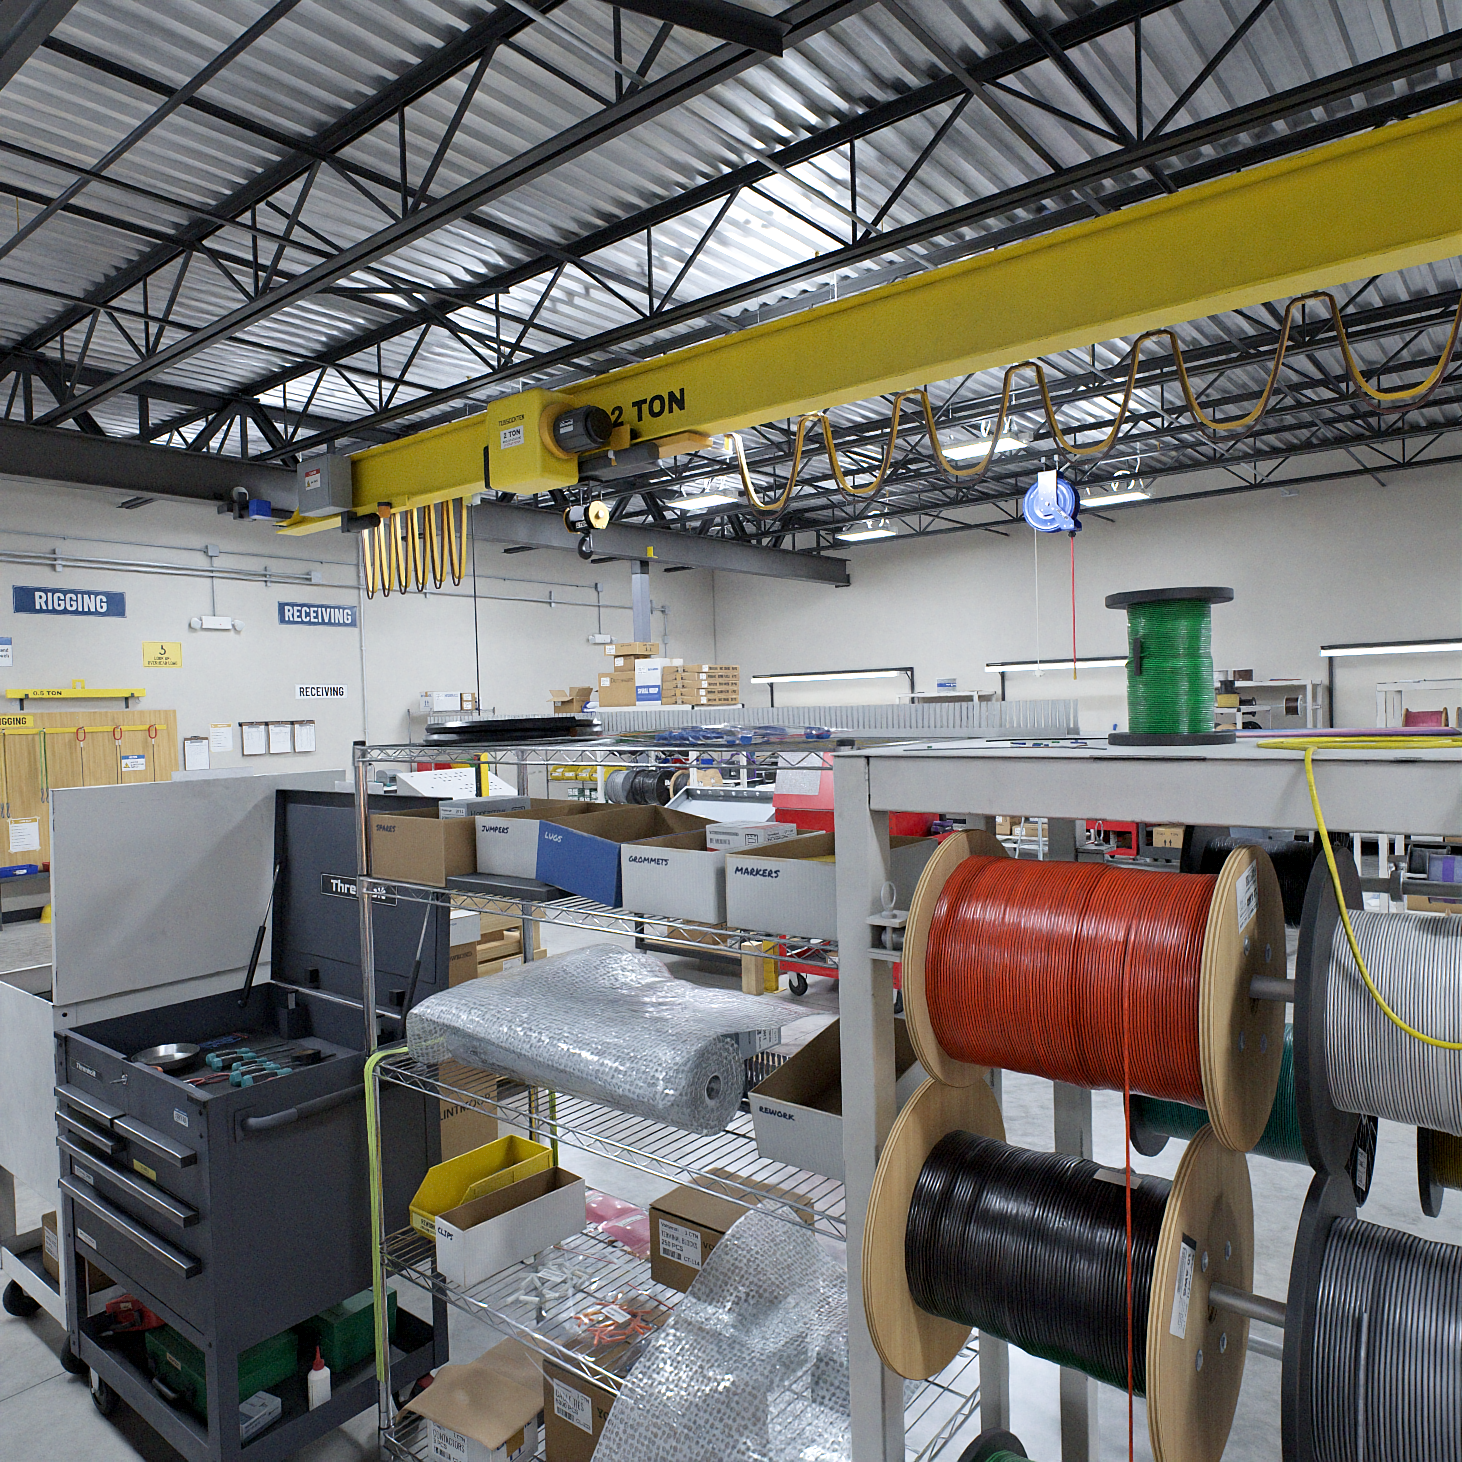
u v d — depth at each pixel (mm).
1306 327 6731
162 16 3757
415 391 8272
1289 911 1520
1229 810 992
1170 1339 934
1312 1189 953
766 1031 1920
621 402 5914
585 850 1786
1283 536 11176
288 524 8209
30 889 9041
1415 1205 3358
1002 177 5175
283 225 5373
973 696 13500
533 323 5515
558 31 3133
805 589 15087
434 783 7555
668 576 15380
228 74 4106
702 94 4389
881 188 5219
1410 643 10462
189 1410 2285
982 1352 1542
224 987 2933
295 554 10925
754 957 5955
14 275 5899
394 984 2602
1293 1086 1497
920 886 1109
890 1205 1125
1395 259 3574
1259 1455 2282
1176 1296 947
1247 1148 982
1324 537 10935
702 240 5157
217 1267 2044
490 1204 2168
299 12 3814
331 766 11222
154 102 4304
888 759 1223
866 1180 1263
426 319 6533
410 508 7372
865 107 4521
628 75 3362
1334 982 895
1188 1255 977
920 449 10589
